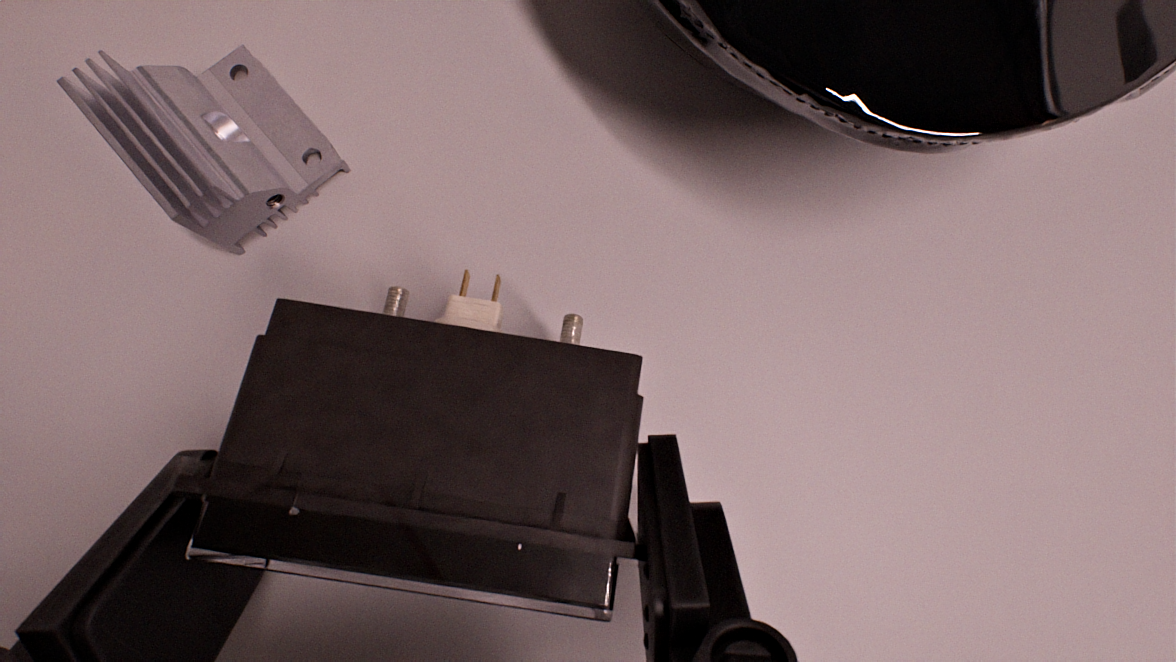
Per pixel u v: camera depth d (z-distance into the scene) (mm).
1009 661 152
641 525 113
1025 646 153
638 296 162
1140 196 171
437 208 163
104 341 155
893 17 112
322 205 162
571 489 102
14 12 167
